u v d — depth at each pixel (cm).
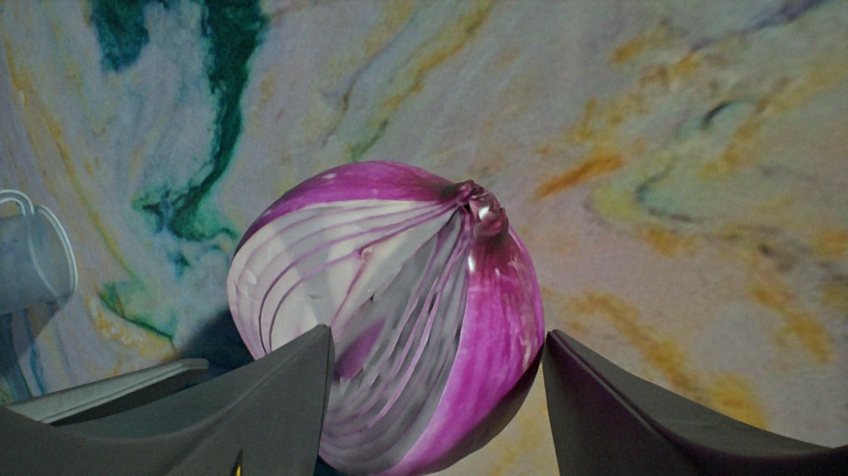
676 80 12.8
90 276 32.6
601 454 9.8
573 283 15.4
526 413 17.4
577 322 15.6
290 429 10.9
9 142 34.6
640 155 13.6
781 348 12.9
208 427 7.6
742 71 12.0
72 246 33.0
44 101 30.7
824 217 11.8
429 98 16.7
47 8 28.1
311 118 19.6
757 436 7.2
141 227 28.0
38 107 31.3
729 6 11.9
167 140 24.9
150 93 24.8
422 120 17.0
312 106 19.4
